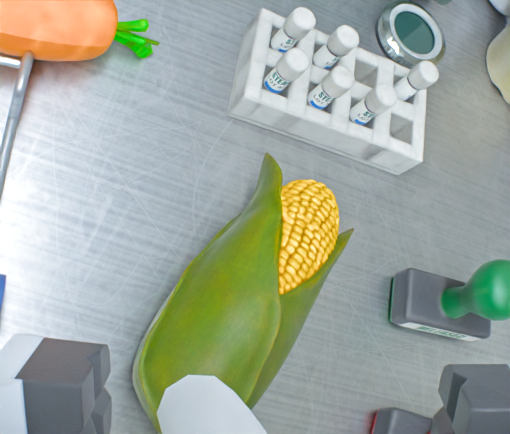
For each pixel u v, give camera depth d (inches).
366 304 15.18
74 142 13.54
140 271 13.41
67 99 13.70
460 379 3.88
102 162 13.67
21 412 3.54
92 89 13.97
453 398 3.93
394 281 15.34
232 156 14.83
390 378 14.95
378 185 16.13
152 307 13.32
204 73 15.09
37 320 12.39
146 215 13.75
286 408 13.84
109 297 13.04
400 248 15.92
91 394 3.76
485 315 13.61
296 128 15.06
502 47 17.97
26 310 12.35
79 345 4.00
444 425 4.08
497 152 18.01
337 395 14.35
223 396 2.13
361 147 15.39
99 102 13.96
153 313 13.29
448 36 18.44
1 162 12.54
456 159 17.33
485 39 19.06
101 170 13.62
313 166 15.56
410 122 15.83
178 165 14.29
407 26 17.30
